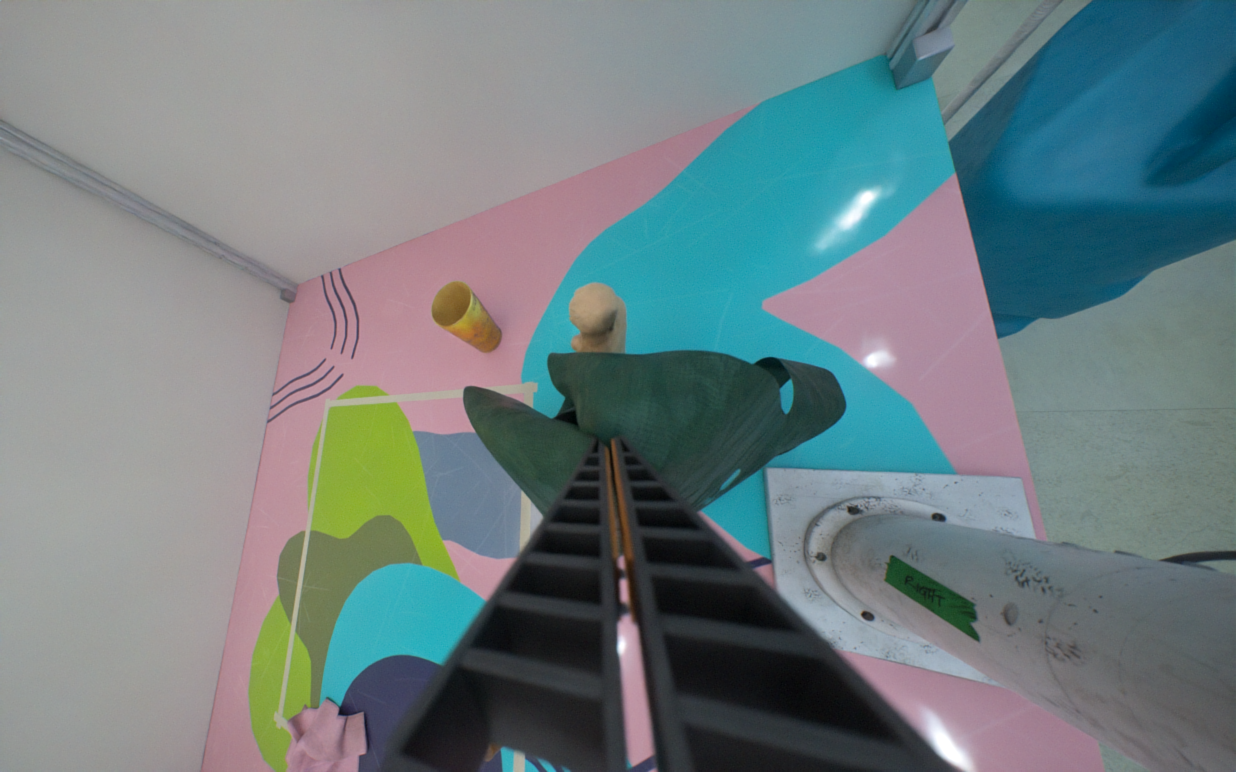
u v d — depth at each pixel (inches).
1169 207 18.09
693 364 4.62
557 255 17.92
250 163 18.52
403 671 17.63
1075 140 18.81
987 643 5.74
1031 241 22.23
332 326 27.38
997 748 8.49
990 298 27.34
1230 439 25.68
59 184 18.89
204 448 25.14
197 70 14.06
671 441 4.19
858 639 9.76
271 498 26.91
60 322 18.84
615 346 7.86
